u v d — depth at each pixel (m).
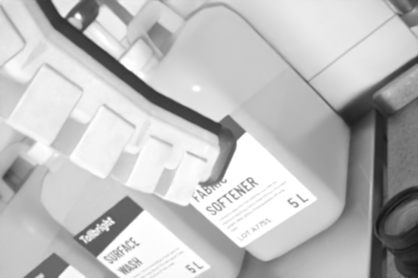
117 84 0.118
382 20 0.759
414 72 0.733
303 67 0.814
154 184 0.129
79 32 0.111
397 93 0.751
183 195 0.135
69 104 0.111
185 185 0.134
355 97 0.821
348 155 0.781
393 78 0.795
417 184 0.623
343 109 0.834
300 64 0.813
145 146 0.125
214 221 0.712
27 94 0.105
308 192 0.664
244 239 0.717
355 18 0.764
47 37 0.105
